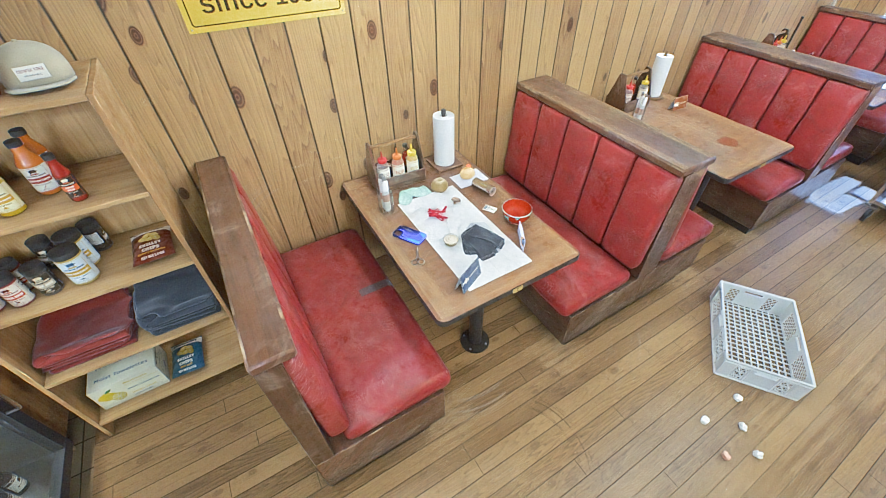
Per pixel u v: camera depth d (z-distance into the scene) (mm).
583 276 2070
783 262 2785
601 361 2211
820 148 2700
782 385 2104
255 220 1673
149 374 1892
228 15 1482
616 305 2268
